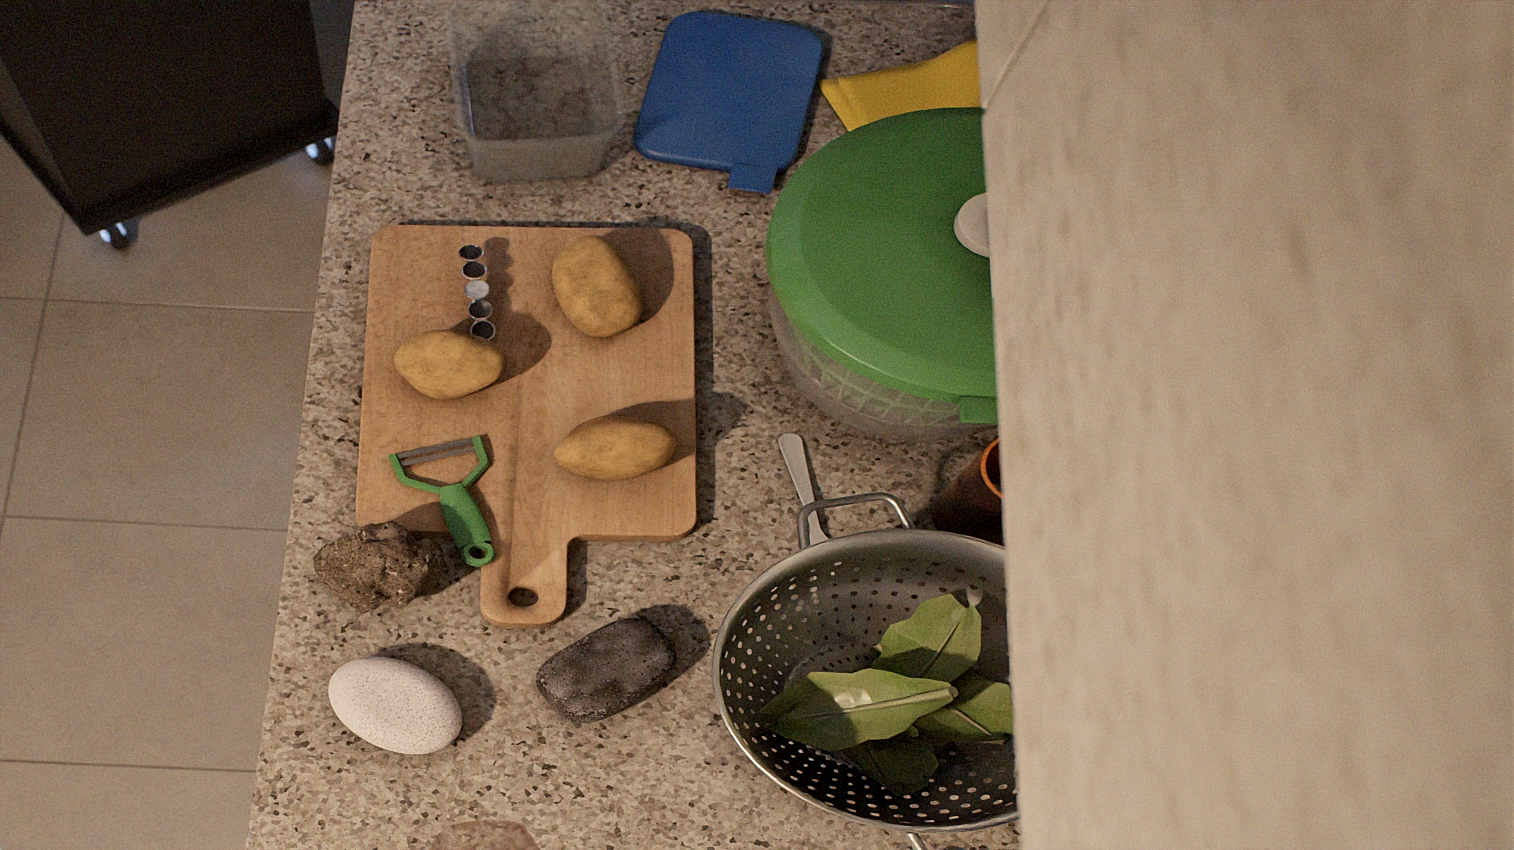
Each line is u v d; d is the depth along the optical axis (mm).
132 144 1898
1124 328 304
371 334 997
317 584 950
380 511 950
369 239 1044
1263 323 246
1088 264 326
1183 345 276
